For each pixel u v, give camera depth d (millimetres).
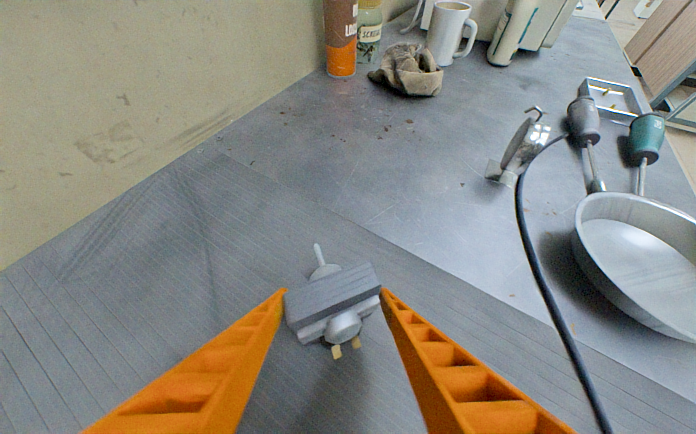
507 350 180
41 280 207
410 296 204
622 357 179
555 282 215
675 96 2378
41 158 214
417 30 667
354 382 166
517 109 405
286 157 315
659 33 2371
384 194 278
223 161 308
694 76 2429
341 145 334
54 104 209
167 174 291
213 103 337
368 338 184
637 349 183
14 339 178
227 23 311
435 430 69
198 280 209
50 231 239
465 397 76
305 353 177
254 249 230
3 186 201
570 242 241
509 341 184
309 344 179
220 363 84
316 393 162
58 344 177
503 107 409
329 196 274
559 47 603
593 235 232
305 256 226
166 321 188
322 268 153
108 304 195
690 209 272
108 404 156
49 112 208
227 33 316
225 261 221
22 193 212
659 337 188
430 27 477
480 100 423
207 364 84
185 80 293
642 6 4199
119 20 224
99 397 159
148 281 207
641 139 316
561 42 627
